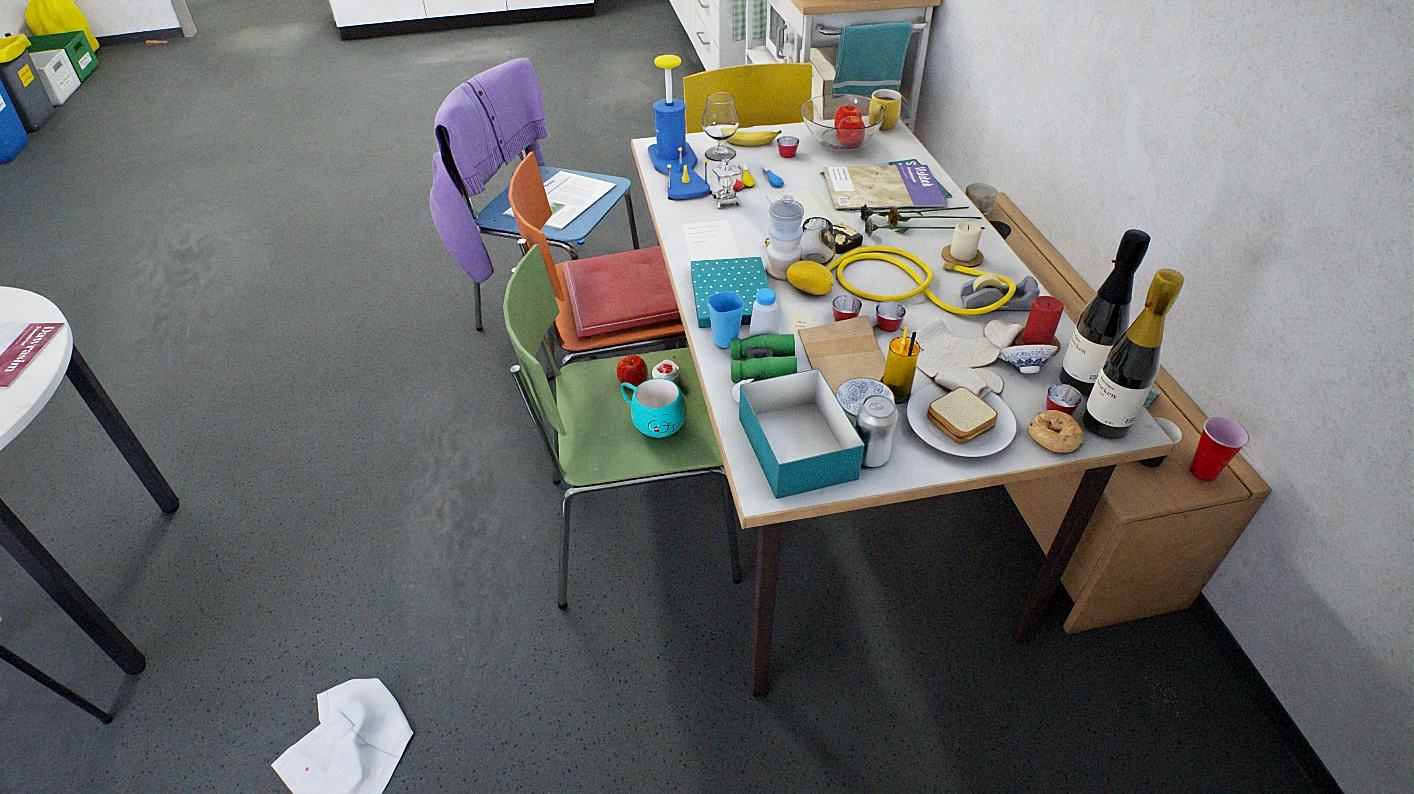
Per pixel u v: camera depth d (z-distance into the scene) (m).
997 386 1.559
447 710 1.879
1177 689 1.883
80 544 2.233
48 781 1.750
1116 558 1.786
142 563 2.185
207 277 3.182
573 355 2.144
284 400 2.654
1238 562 1.862
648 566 2.166
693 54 4.771
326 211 3.532
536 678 1.936
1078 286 2.272
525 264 1.812
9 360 1.661
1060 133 2.311
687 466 1.817
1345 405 1.526
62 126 4.277
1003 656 1.958
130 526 2.279
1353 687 1.583
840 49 2.798
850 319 1.683
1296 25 1.503
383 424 2.567
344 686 1.918
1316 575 1.645
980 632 2.007
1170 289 1.256
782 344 1.594
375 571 2.163
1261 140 1.630
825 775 1.760
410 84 4.531
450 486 2.377
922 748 1.799
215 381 2.728
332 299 3.057
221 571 2.165
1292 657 1.734
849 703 1.880
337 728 1.839
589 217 2.585
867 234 1.960
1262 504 1.768
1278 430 1.697
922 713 1.858
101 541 2.240
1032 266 2.345
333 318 2.971
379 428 2.554
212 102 4.434
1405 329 1.383
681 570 2.155
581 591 2.112
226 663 1.967
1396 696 1.487
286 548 2.220
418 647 1.998
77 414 2.620
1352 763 1.603
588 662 1.965
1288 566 1.716
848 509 1.381
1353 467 1.526
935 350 1.630
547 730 1.843
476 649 1.993
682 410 1.836
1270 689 1.806
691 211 2.047
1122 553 1.776
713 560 2.177
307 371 2.758
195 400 2.661
